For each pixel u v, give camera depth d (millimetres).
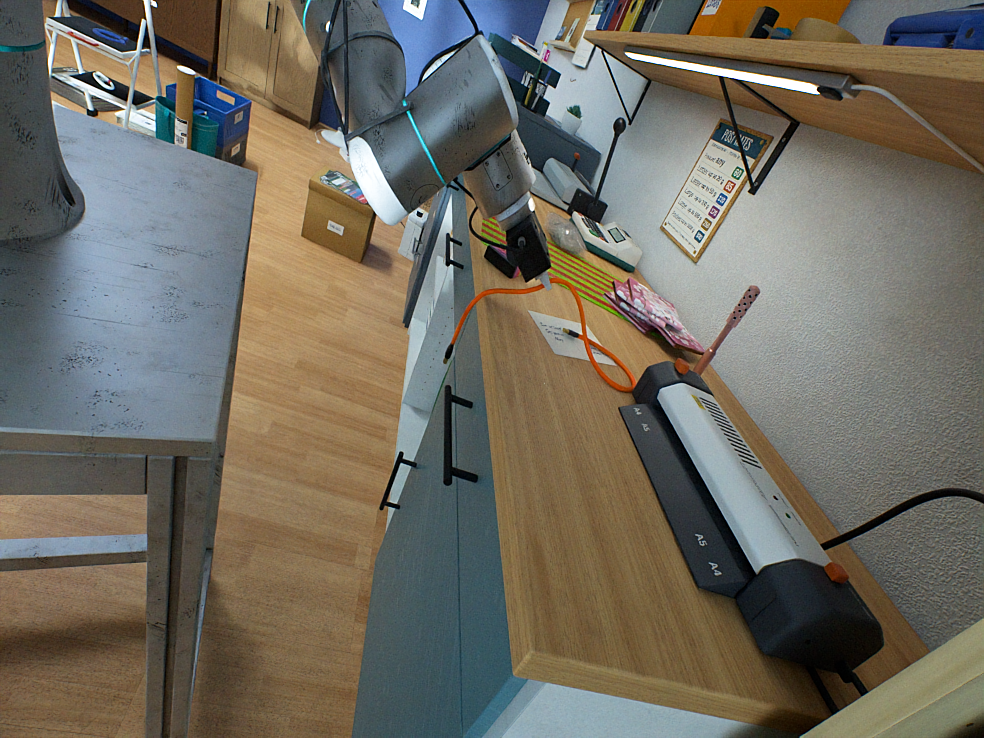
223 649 962
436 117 492
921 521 591
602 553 411
